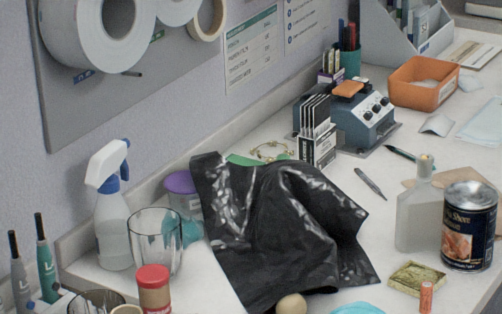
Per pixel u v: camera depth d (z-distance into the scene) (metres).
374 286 1.547
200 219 1.736
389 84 2.090
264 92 2.068
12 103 1.448
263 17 1.991
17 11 1.414
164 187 1.806
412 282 1.529
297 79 2.144
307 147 1.836
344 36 2.153
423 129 2.001
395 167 1.877
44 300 1.439
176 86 1.794
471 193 1.557
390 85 2.089
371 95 1.978
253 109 2.013
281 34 2.074
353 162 1.899
